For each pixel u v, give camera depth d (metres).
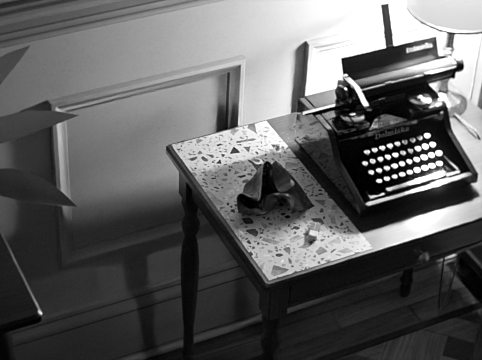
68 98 2.527
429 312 3.253
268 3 2.638
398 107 2.620
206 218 2.642
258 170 2.475
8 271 2.145
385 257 2.478
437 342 3.164
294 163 2.629
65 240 2.748
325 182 2.582
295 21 2.702
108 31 2.490
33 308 2.074
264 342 2.477
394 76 2.582
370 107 2.587
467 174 2.565
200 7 2.561
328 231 2.453
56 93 2.521
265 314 2.423
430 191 2.528
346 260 2.387
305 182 2.577
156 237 2.871
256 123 2.742
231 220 2.468
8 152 2.551
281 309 2.416
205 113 2.739
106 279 2.899
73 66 2.501
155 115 2.676
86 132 2.616
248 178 2.581
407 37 2.888
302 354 3.113
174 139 2.741
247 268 2.488
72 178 2.672
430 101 2.590
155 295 2.983
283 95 2.815
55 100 2.519
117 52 2.531
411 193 2.506
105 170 2.702
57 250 2.774
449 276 3.371
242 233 2.437
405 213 2.510
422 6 2.613
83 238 2.789
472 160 2.666
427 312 3.253
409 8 2.661
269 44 2.707
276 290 2.376
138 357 3.065
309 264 2.371
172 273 2.990
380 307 3.262
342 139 2.517
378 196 2.494
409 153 2.556
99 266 2.863
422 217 2.501
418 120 2.587
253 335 3.161
